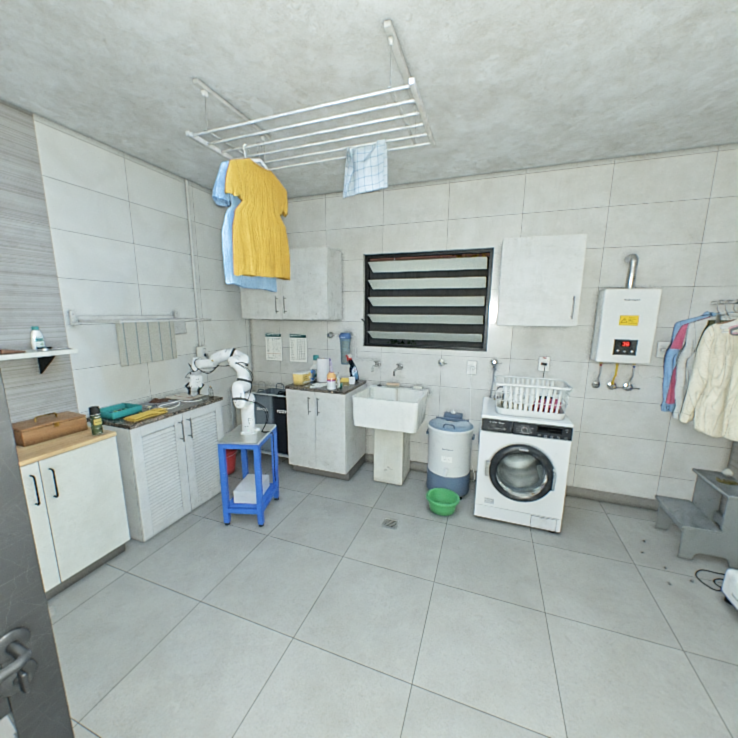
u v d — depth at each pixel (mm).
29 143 1938
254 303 3388
